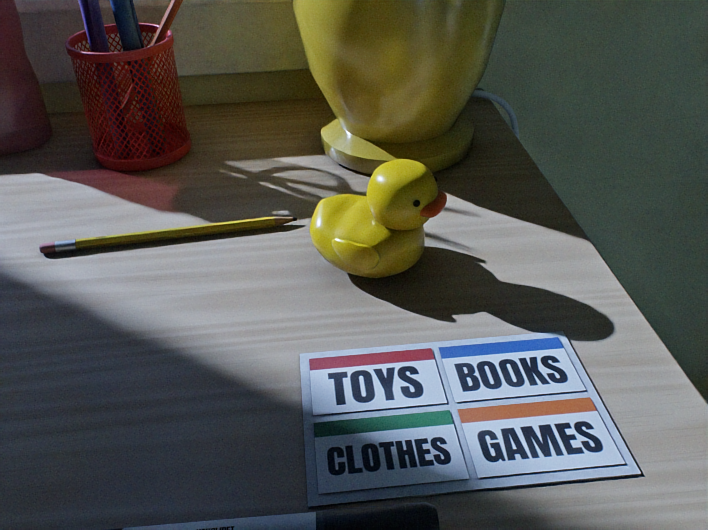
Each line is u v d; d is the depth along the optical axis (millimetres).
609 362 382
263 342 402
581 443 333
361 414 352
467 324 411
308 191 549
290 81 724
